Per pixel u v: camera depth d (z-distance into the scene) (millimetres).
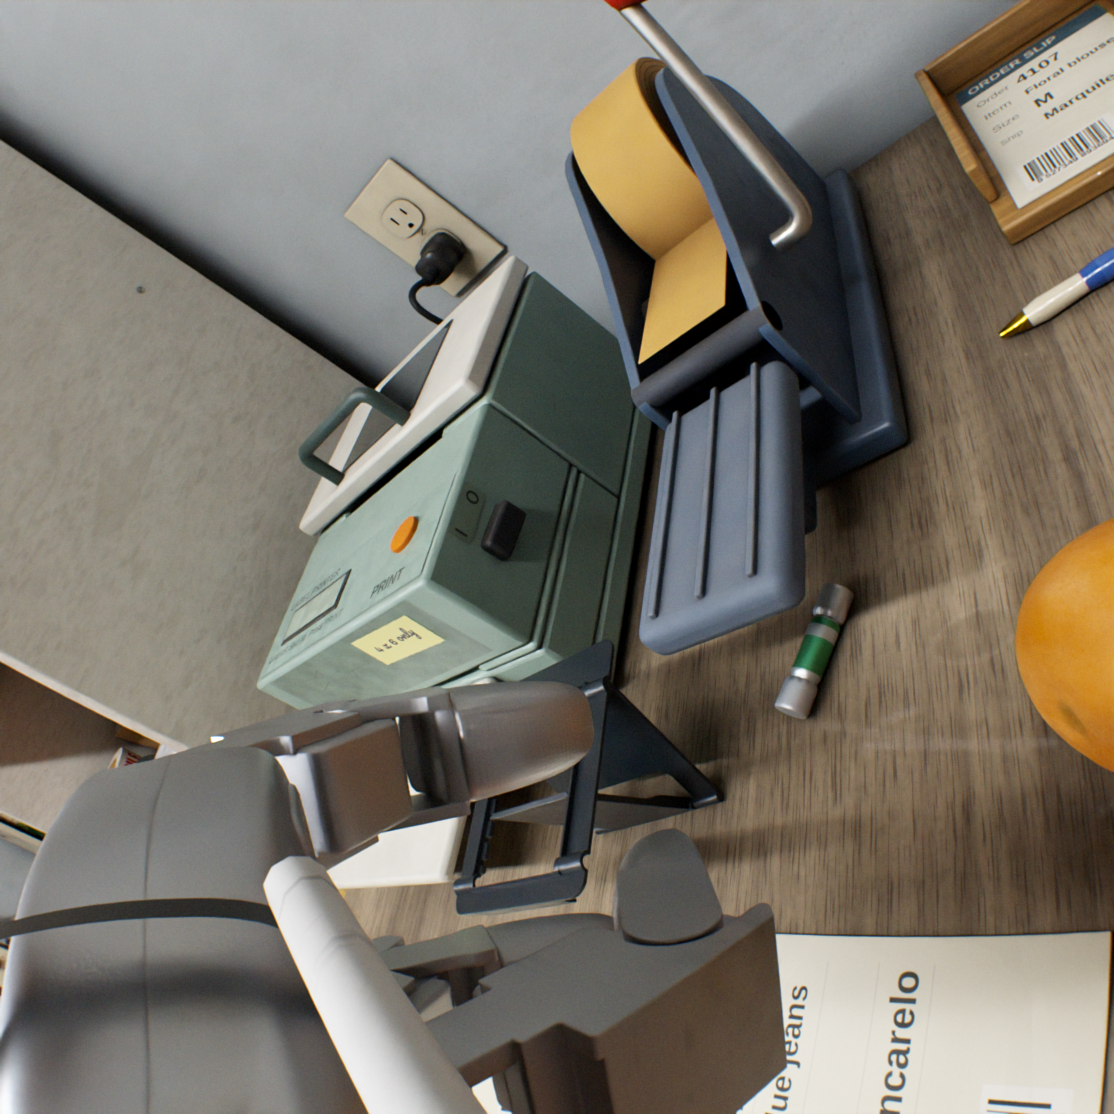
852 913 230
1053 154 312
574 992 86
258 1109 50
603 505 430
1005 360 299
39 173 543
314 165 567
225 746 127
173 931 66
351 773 134
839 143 488
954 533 279
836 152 494
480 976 158
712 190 319
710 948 92
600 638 390
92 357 531
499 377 414
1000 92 369
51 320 516
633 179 357
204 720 497
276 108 529
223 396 598
